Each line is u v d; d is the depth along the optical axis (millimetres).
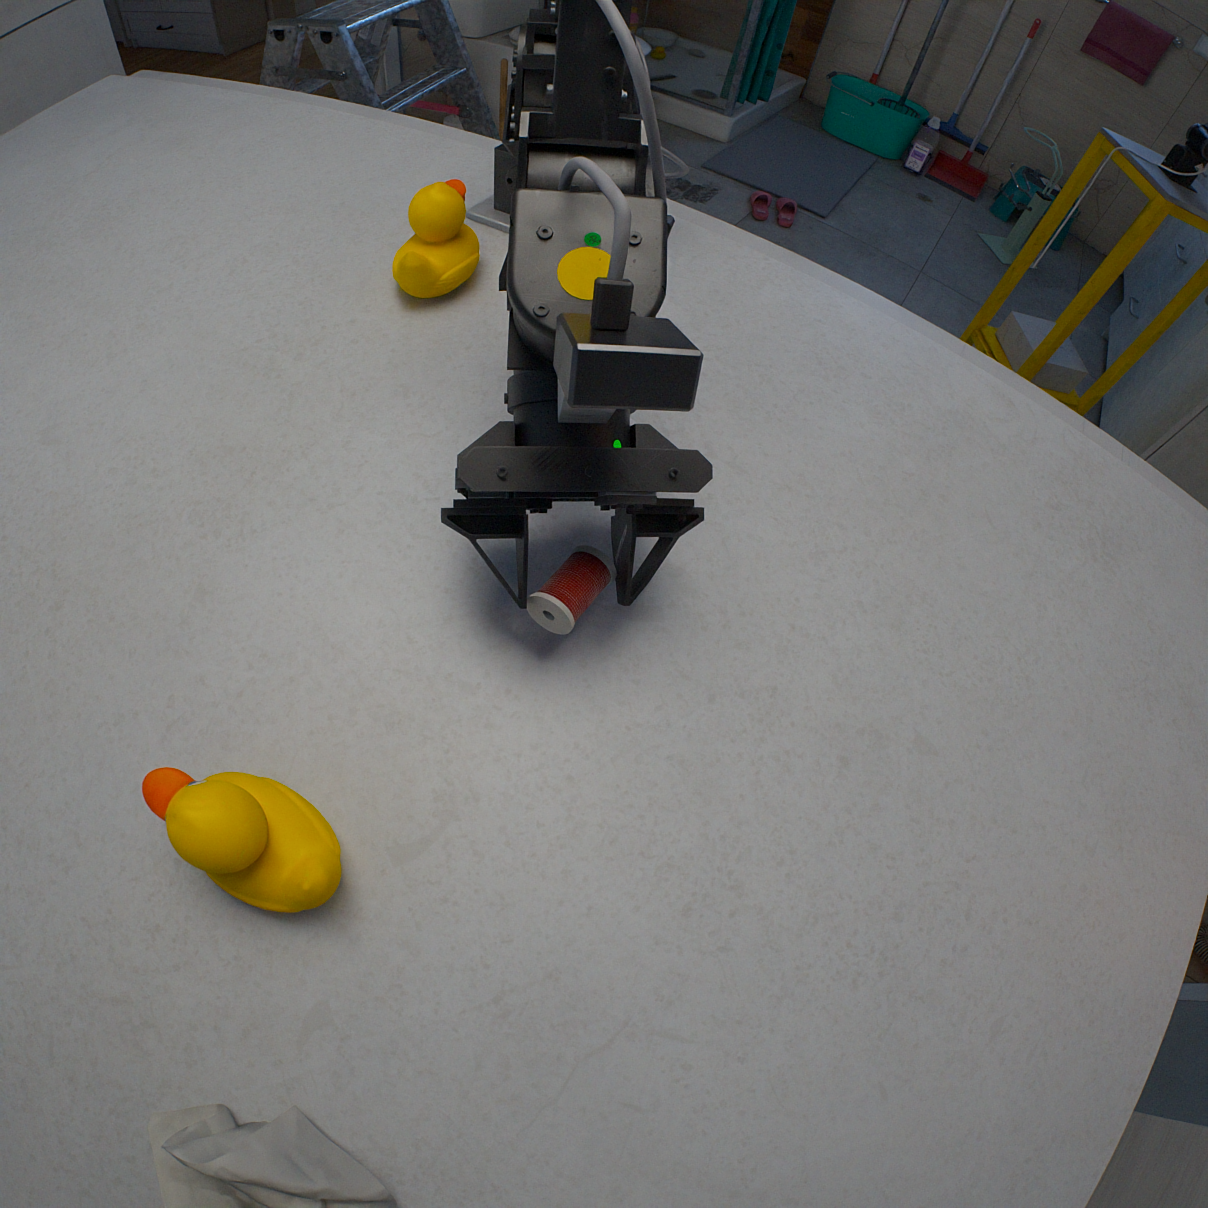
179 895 310
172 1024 280
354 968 306
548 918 326
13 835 308
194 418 437
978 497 470
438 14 1280
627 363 206
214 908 309
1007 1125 284
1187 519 496
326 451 433
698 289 536
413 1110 277
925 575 434
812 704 388
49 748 332
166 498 408
